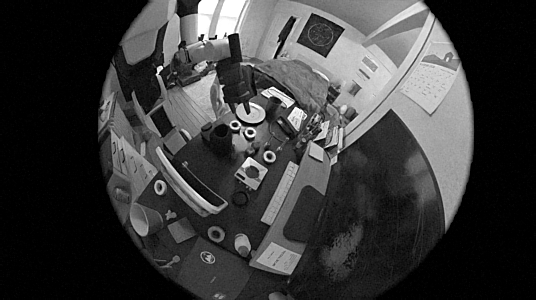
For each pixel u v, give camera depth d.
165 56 0.786
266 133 0.543
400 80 0.319
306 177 0.374
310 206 0.292
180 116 0.995
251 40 2.739
